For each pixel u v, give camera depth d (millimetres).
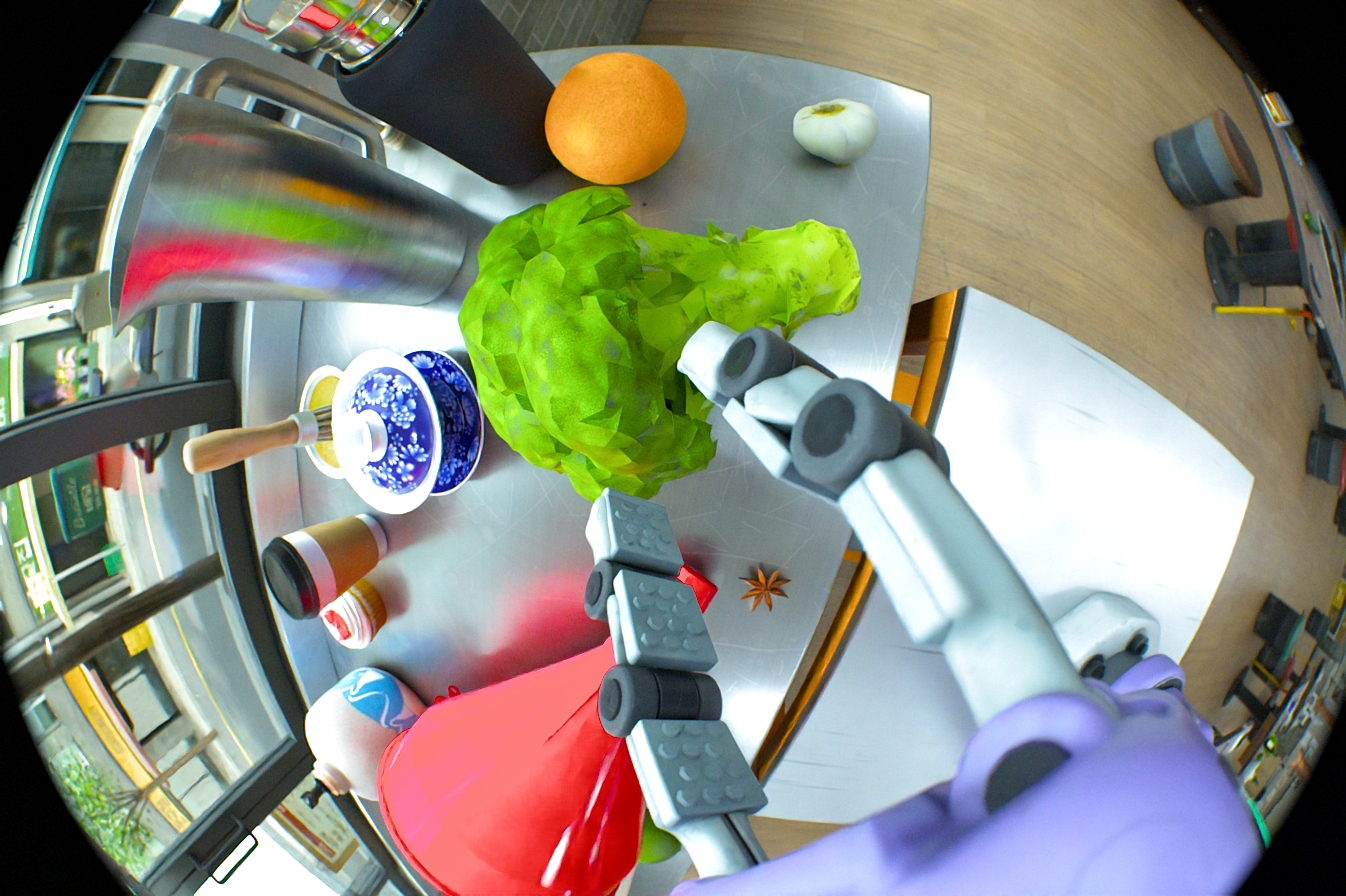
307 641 338
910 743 275
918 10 683
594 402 109
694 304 156
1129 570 215
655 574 91
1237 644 860
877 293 219
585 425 113
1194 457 183
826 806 304
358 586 314
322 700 279
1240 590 826
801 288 165
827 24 769
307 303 277
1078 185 749
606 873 178
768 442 56
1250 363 640
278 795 352
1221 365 714
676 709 64
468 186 236
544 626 303
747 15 797
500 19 414
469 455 265
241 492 366
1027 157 772
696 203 222
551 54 205
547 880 154
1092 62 542
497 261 122
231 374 328
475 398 251
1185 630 209
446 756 188
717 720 68
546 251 106
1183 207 611
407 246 192
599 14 653
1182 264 687
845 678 268
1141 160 626
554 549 286
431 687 349
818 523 254
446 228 219
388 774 188
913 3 676
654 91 151
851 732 279
